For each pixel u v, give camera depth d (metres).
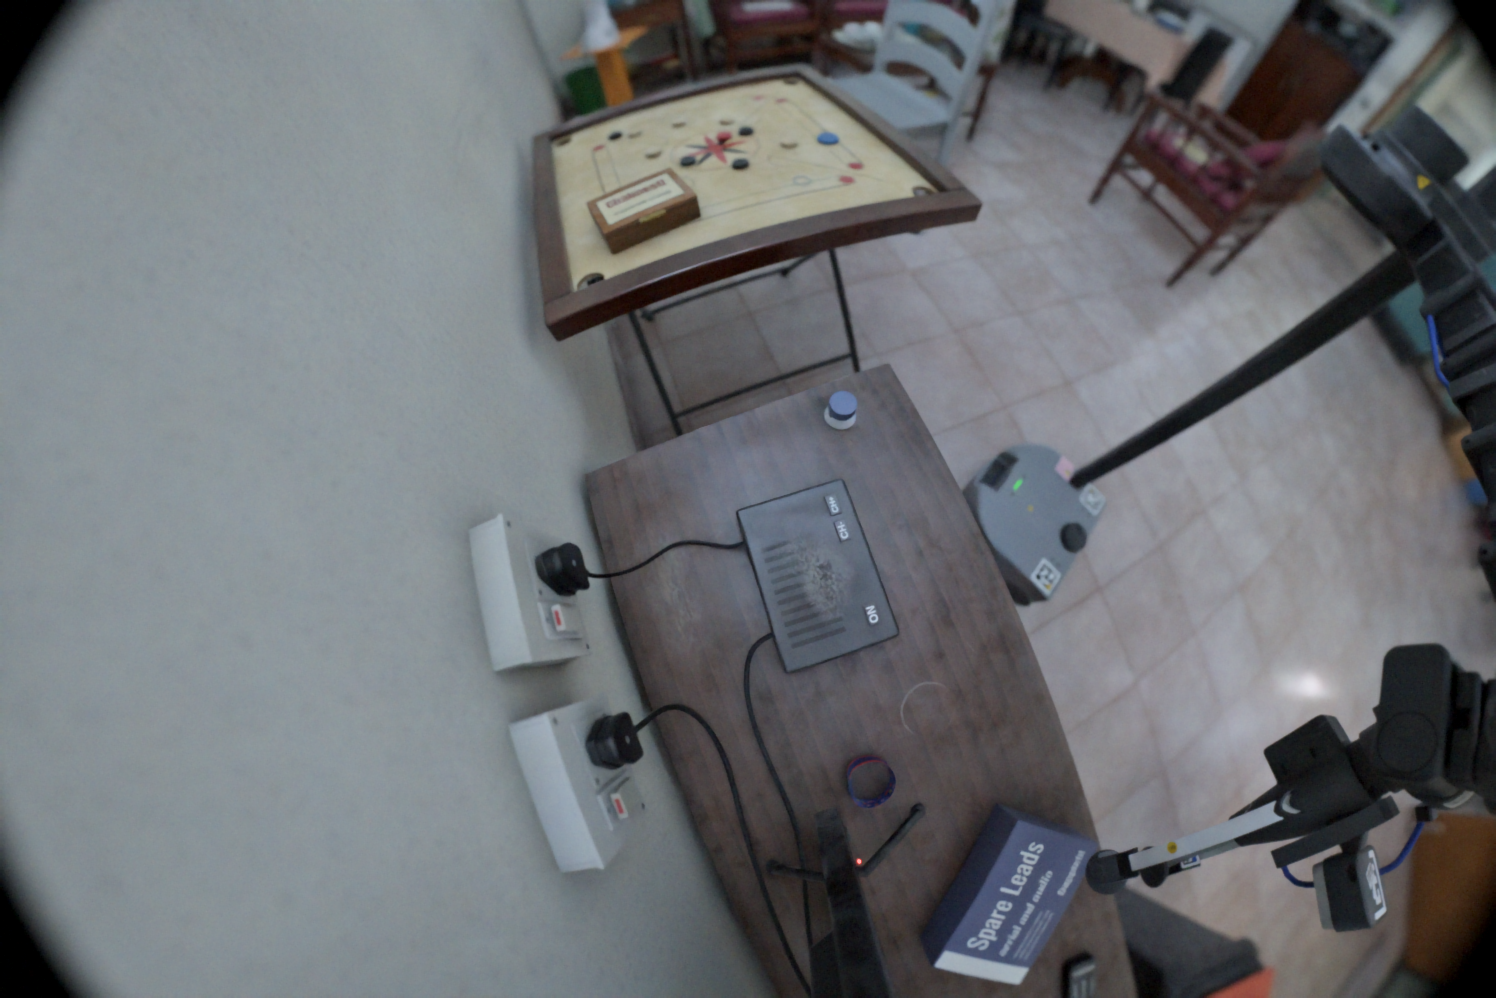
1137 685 0.851
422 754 0.147
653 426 1.170
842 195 0.560
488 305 0.400
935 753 0.404
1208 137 0.782
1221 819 0.671
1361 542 0.850
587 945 0.166
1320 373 1.117
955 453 1.093
